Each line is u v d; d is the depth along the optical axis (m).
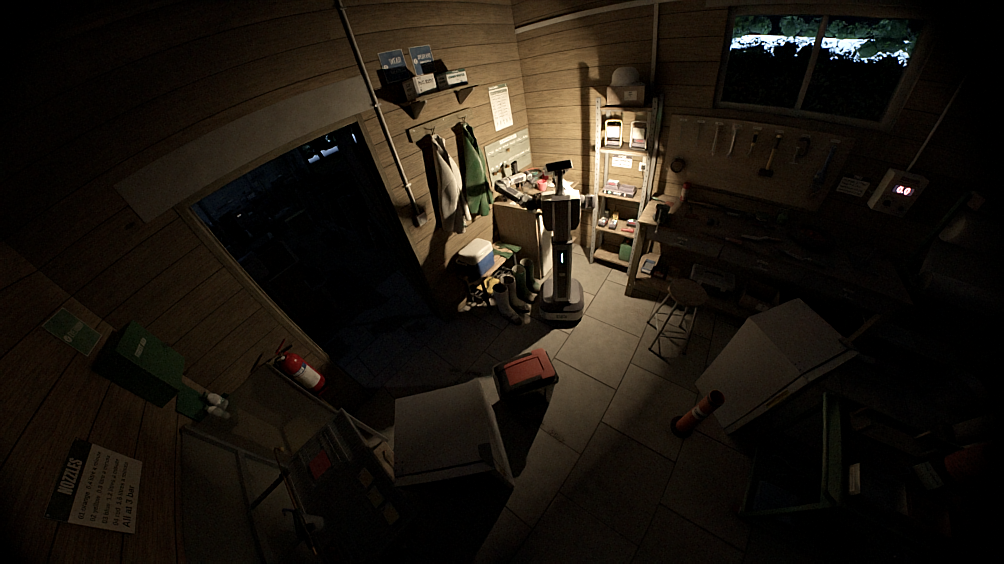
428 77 1.469
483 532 1.396
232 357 1.311
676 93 1.558
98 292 0.716
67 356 0.505
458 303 2.851
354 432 1.415
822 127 1.024
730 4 0.970
